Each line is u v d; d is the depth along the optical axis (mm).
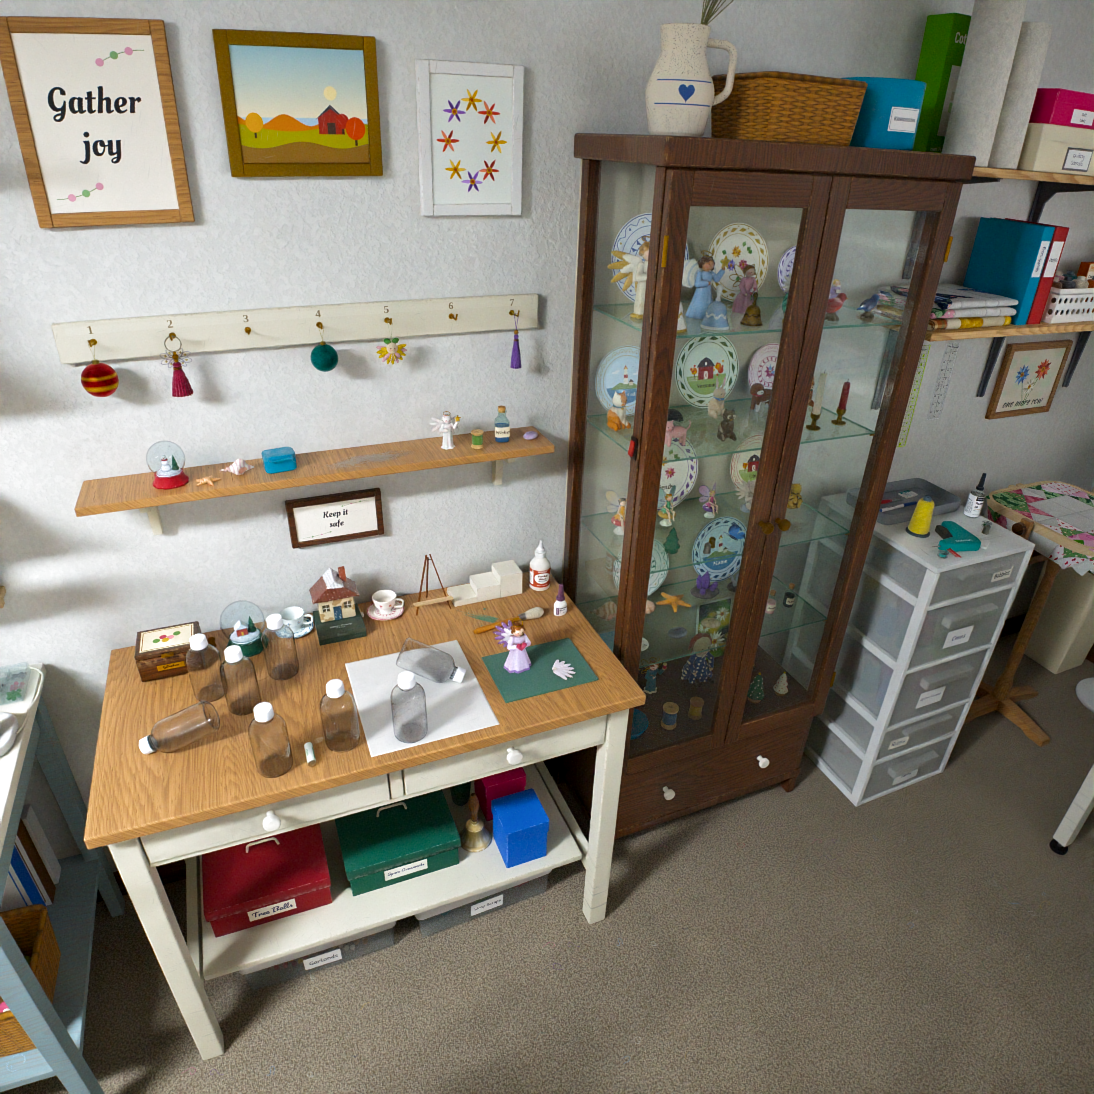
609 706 1436
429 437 1605
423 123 1296
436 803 1791
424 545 1726
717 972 1732
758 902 1900
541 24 1308
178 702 1396
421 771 1364
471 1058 1547
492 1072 1523
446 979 1699
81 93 1090
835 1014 1646
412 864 1689
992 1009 1653
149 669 1428
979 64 1468
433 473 1649
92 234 1194
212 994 1639
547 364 1633
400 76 1263
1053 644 2749
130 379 1320
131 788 1207
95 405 1317
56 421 1303
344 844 1676
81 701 1570
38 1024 1186
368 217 1352
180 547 1501
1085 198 2036
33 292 1198
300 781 1239
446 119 1312
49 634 1475
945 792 2242
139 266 1244
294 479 1398
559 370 1651
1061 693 2670
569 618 1686
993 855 2037
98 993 1622
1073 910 1881
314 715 1380
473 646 1583
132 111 1127
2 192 1118
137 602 1519
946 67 1551
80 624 1492
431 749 1316
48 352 1248
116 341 1268
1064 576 2653
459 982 1693
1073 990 1690
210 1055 1511
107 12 1066
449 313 1478
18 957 1137
